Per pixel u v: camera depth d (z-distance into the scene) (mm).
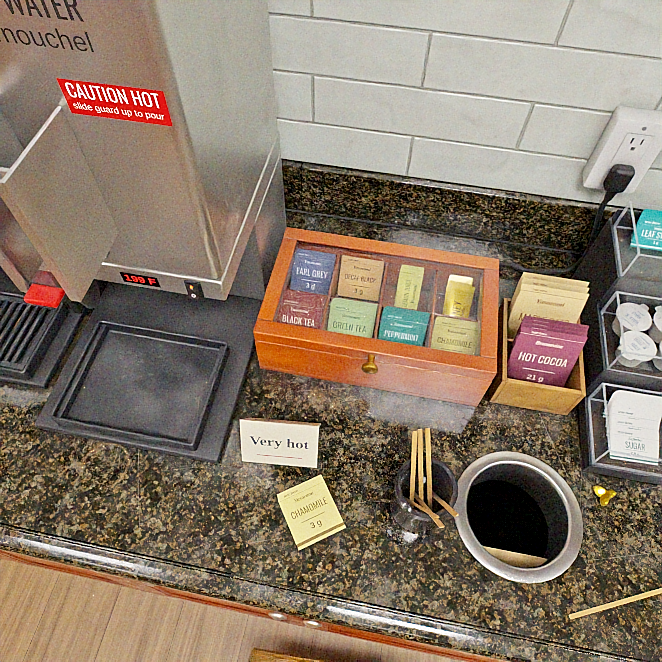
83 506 672
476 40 663
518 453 715
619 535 661
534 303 734
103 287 859
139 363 764
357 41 692
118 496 680
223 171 528
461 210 881
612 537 659
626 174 723
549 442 726
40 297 483
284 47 718
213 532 657
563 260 901
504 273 884
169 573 637
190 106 424
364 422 738
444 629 608
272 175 731
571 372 740
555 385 742
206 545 649
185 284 591
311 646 1374
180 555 643
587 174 766
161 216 509
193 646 1371
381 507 676
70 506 672
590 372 730
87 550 649
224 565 637
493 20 639
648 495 688
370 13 659
